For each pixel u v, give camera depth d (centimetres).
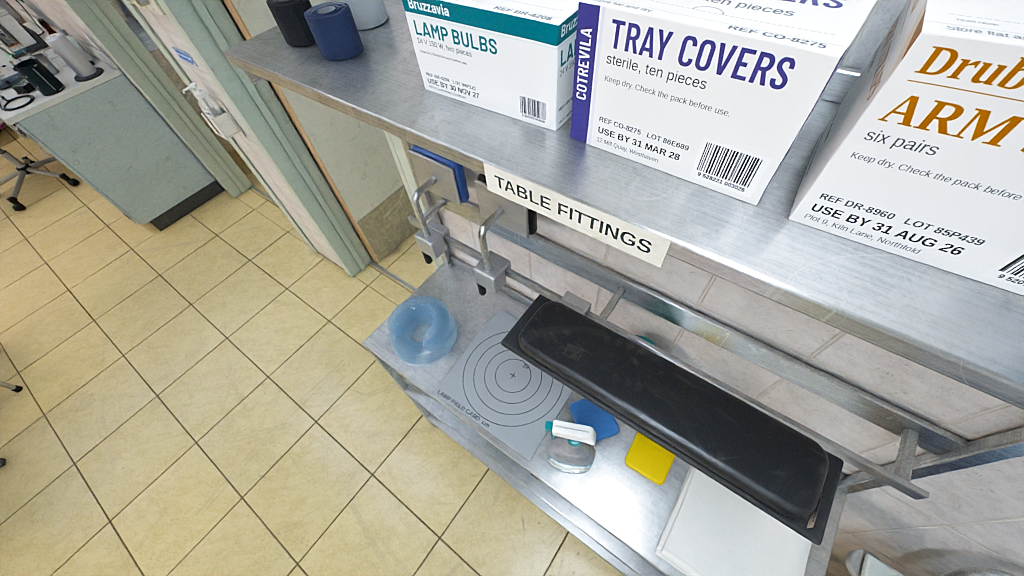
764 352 72.4
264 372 211.4
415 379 109.1
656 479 89.3
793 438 59.5
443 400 105.2
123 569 164.0
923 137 23.9
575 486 91.2
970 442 60.4
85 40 229.0
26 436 200.4
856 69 38.9
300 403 199.5
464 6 36.9
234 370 213.0
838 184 28.3
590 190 36.0
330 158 187.7
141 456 190.2
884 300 27.6
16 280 263.5
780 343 70.9
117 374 216.9
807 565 80.0
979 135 22.4
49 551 169.9
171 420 199.5
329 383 204.5
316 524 168.2
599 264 86.1
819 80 25.0
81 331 235.4
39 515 178.4
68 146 224.7
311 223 214.3
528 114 41.9
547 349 70.8
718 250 31.1
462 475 174.9
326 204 202.2
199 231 277.3
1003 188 23.5
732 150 31.4
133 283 254.1
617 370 67.5
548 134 41.2
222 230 276.1
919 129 23.7
